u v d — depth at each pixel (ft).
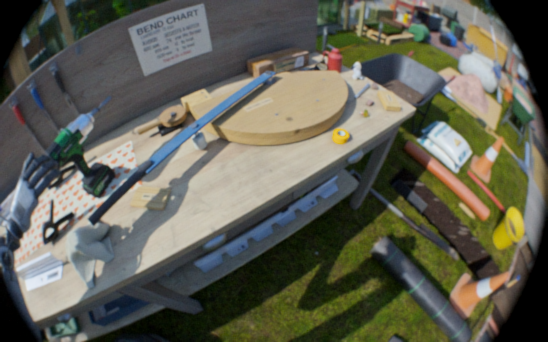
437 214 5.235
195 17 2.452
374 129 2.532
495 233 3.858
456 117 7.100
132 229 1.869
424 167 5.629
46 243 1.643
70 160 1.709
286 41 3.504
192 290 3.440
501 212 4.345
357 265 4.184
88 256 1.636
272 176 2.173
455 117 7.055
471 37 13.485
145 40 2.299
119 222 1.916
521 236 2.961
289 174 2.177
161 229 1.867
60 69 1.799
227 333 3.516
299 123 2.329
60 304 1.319
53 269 1.533
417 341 2.973
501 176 5.149
